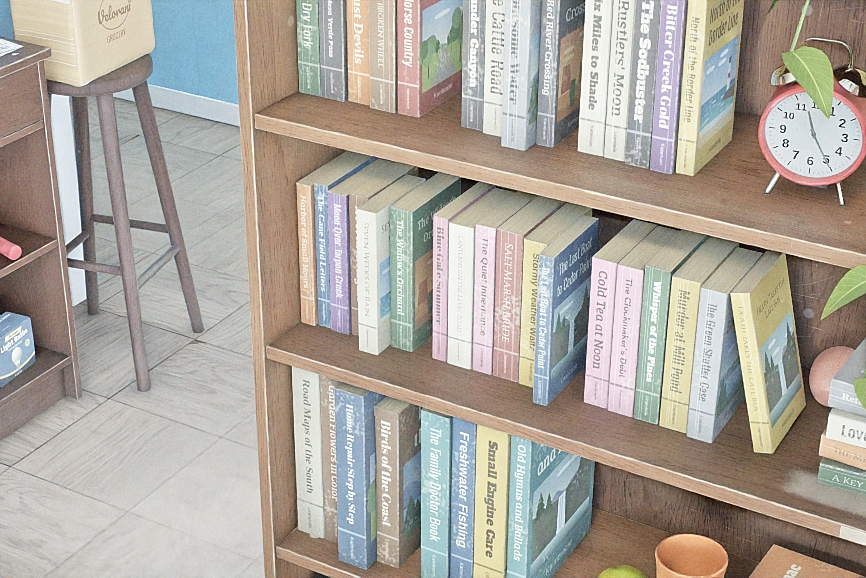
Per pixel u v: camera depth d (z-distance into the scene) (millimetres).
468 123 1603
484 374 1714
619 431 1615
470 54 1568
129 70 3245
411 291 1721
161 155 3446
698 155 1501
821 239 1380
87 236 3618
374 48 1620
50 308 3342
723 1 1462
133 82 3230
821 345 1716
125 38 3257
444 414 1730
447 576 1825
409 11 1582
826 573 1782
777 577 1774
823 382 1629
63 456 3227
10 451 3241
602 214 1789
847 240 1378
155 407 3396
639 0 1448
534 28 1505
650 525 1938
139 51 3307
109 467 3193
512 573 1778
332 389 1802
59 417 3358
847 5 1548
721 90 1517
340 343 1772
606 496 1955
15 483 3140
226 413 3377
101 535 2991
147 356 3589
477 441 1719
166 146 4690
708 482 1536
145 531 3003
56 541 2973
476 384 1696
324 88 1674
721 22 1471
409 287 1720
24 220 3269
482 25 1548
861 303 1672
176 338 3664
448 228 1663
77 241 3581
